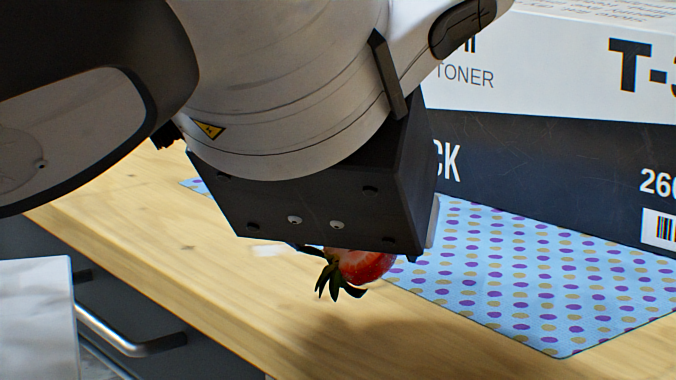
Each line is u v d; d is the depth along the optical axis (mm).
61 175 328
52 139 314
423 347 537
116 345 741
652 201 639
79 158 325
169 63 317
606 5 701
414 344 540
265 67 351
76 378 444
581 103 661
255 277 622
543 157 689
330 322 565
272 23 331
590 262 636
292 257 651
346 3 355
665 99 620
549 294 593
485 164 723
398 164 430
